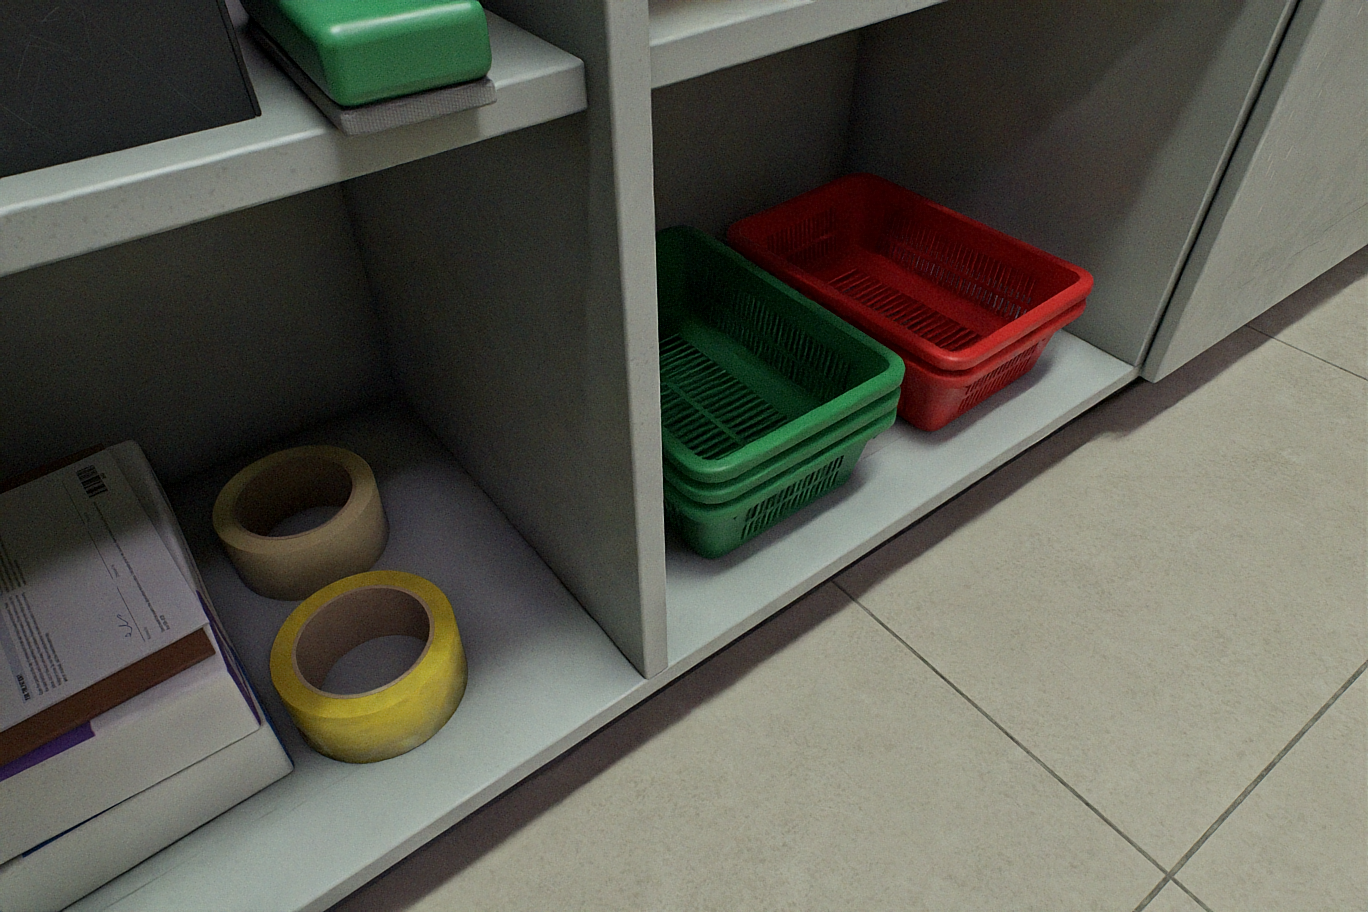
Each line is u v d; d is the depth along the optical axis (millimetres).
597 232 372
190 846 494
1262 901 557
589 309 408
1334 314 1009
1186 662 680
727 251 732
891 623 707
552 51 331
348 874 482
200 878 481
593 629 595
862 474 700
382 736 513
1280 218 759
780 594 615
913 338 672
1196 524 782
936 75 833
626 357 399
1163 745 631
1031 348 753
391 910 555
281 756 509
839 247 891
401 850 498
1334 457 841
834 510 672
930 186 891
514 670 572
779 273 755
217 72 275
